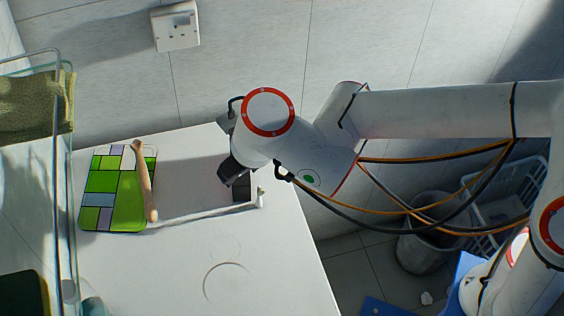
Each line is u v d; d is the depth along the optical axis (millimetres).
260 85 1088
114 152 1031
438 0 1025
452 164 1683
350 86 767
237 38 960
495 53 1238
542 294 554
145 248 897
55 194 462
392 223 1910
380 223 1899
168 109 1062
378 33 1060
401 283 1749
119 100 995
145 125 1080
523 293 582
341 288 1732
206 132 1080
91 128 1033
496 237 1829
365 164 1498
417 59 1169
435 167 1660
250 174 1014
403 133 688
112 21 836
